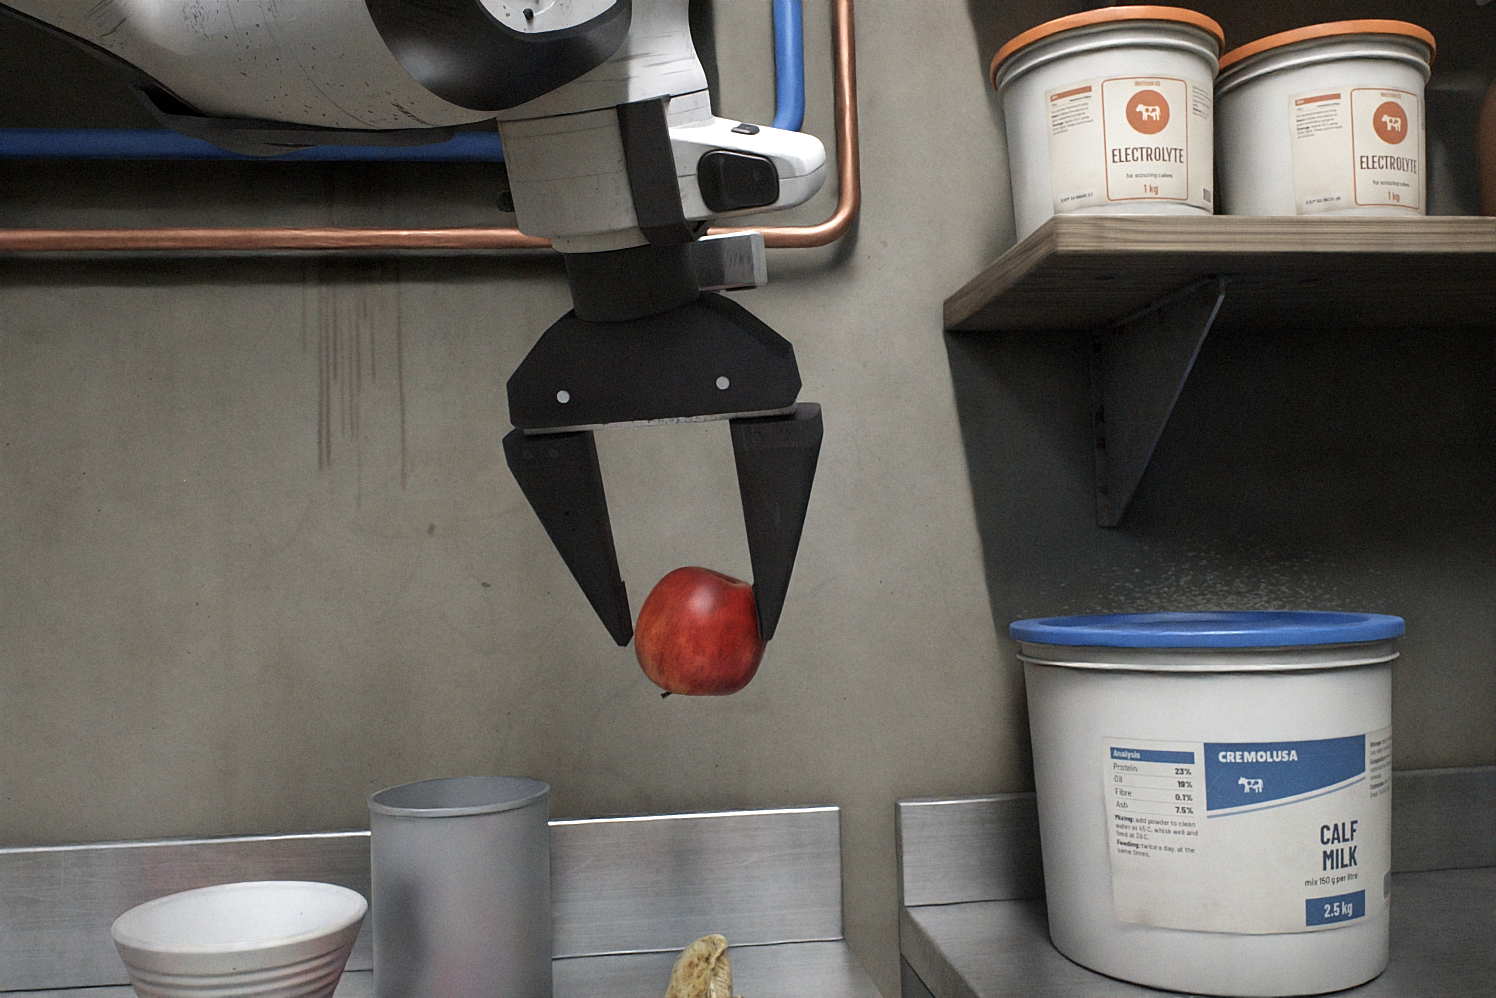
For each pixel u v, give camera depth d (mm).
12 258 806
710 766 839
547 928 697
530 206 492
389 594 821
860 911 845
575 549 578
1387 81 746
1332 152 746
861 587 857
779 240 838
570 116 467
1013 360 879
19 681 792
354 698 815
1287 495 896
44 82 814
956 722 860
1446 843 878
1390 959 694
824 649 852
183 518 809
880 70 879
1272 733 638
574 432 561
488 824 664
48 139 775
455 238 812
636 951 813
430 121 420
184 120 450
